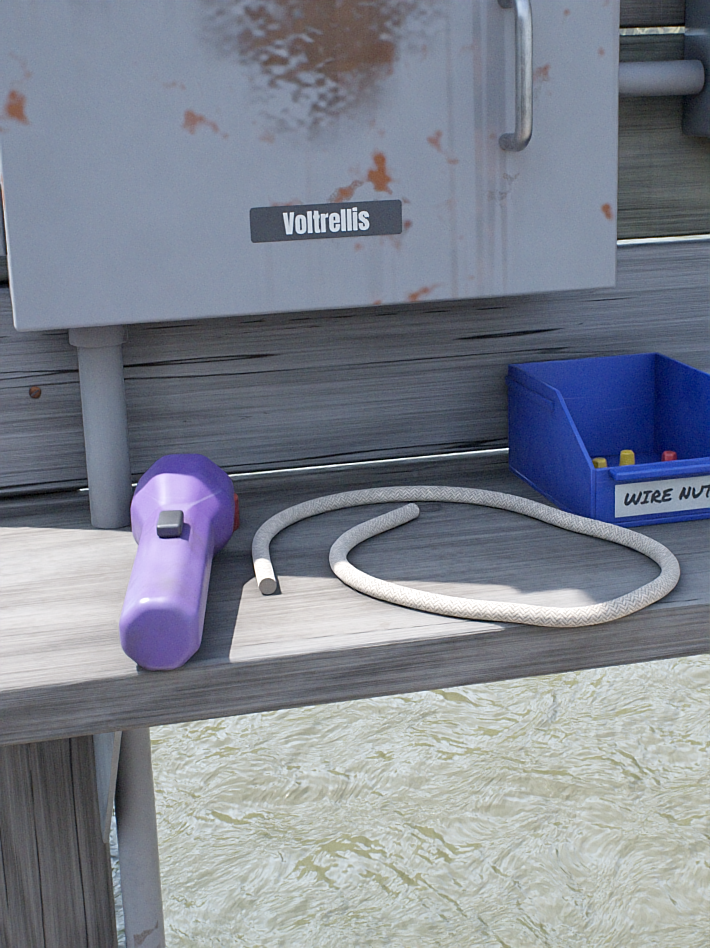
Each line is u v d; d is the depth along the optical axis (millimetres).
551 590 844
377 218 909
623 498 940
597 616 797
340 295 915
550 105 917
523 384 1034
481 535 942
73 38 843
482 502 997
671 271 1085
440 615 813
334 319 1035
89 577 890
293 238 900
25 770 1082
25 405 999
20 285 869
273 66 873
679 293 1091
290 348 1032
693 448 1038
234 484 1048
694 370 1026
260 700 774
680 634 824
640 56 1040
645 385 1088
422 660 791
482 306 1058
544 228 936
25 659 772
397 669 789
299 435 1049
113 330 945
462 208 920
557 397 974
